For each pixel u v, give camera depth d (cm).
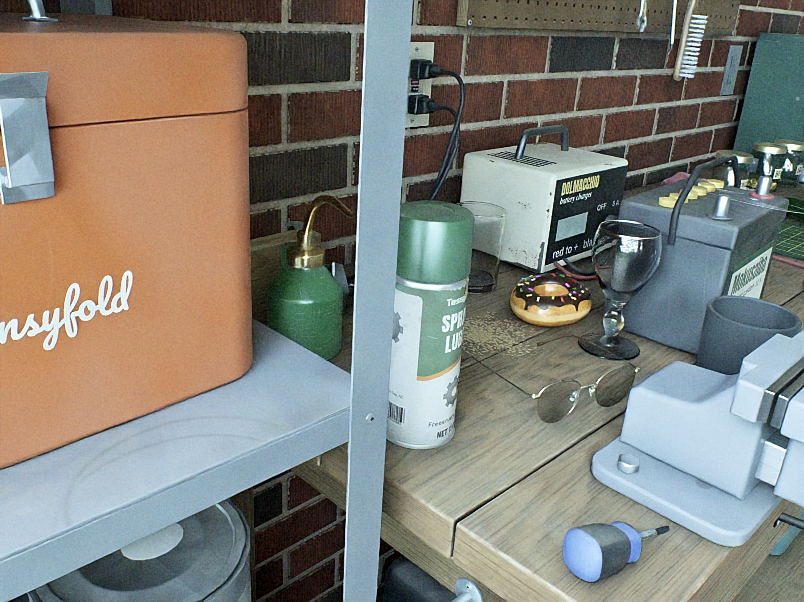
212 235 45.5
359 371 48.0
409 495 56.9
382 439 52.1
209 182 44.1
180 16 75.3
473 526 53.5
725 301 73.9
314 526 116.9
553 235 100.1
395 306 58.7
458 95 109.3
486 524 53.8
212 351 48.3
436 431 62.0
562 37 123.1
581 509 56.0
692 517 53.8
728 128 185.1
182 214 43.4
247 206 47.5
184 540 57.1
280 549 112.8
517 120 121.9
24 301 38.0
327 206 97.8
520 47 115.9
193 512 42.0
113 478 40.3
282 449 45.6
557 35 122.4
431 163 109.6
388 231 45.8
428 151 108.3
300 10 85.2
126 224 41.0
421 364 59.2
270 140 88.0
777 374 51.3
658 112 155.7
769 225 84.6
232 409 47.6
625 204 82.7
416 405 60.7
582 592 48.0
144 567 54.2
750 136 182.0
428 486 57.6
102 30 38.8
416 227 55.2
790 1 189.2
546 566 50.1
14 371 38.8
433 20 100.8
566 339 84.4
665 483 57.3
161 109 40.4
